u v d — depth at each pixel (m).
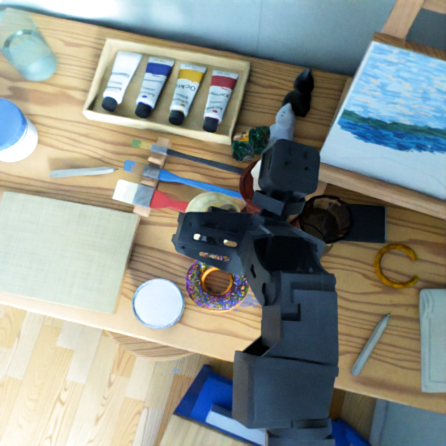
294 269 0.368
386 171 0.659
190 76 0.808
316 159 0.392
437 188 0.654
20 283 0.725
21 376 1.415
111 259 0.731
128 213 0.749
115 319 0.725
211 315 0.724
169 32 0.853
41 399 1.397
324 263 0.740
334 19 0.713
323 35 0.756
